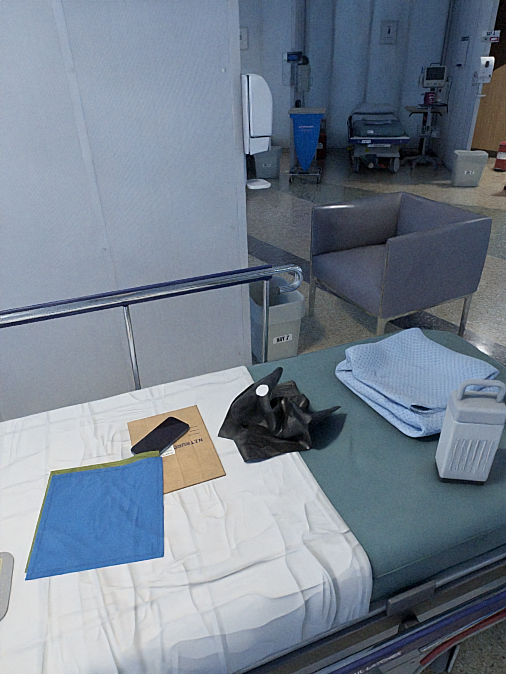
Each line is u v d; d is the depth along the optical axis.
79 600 0.729
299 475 0.935
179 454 0.989
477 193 5.583
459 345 1.337
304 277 3.592
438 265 2.372
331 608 0.766
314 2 7.246
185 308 2.069
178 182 1.799
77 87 1.535
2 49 1.422
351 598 0.775
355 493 0.895
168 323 2.073
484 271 3.591
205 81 1.665
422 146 7.322
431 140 7.957
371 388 1.110
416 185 6.009
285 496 0.891
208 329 2.163
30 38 1.433
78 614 0.710
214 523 0.844
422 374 1.181
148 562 0.781
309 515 0.852
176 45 1.581
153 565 0.776
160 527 0.837
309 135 6.045
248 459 0.955
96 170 1.675
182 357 2.184
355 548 0.788
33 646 0.672
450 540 0.827
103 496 0.901
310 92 7.892
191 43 1.594
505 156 6.450
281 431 1.020
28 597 0.735
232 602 0.719
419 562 0.814
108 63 1.536
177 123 1.698
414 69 7.481
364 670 0.768
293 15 5.895
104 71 1.542
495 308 3.068
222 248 1.994
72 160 1.633
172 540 0.816
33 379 1.970
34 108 1.522
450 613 0.826
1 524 0.855
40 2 1.401
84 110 1.574
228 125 1.764
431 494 0.888
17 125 1.528
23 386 1.969
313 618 0.760
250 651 0.728
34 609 0.719
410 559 0.803
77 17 1.450
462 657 1.301
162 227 1.860
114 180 1.713
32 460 0.992
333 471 0.945
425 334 1.395
